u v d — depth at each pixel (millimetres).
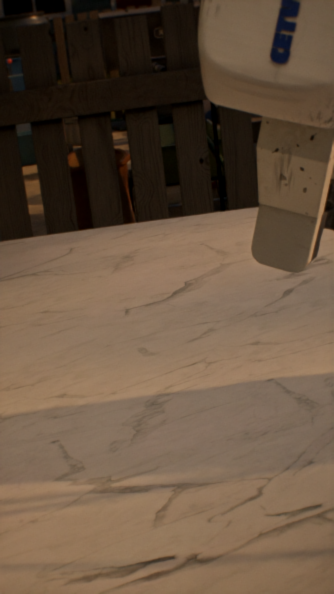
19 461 572
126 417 617
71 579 446
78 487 533
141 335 764
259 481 517
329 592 413
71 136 8037
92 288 905
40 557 467
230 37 198
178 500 507
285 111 202
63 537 483
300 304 792
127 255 1007
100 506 510
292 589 419
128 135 2391
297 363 671
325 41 191
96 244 1068
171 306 826
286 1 192
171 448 567
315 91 194
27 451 584
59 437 599
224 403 620
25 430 614
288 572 432
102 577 445
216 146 2700
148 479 533
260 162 248
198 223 1109
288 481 513
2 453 585
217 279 887
